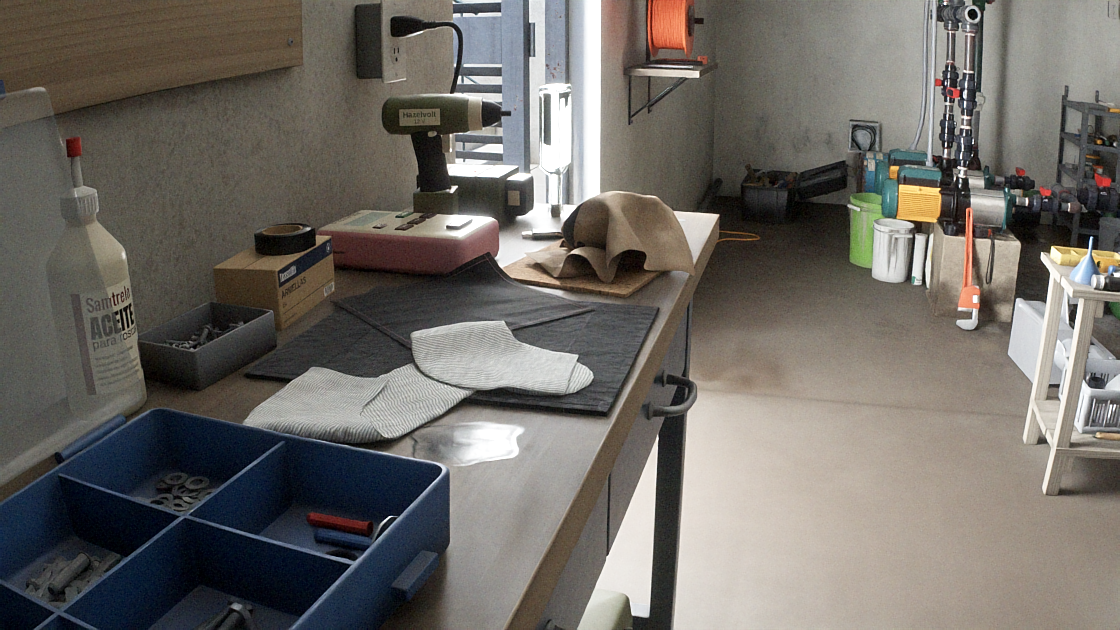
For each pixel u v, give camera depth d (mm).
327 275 938
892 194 3522
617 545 2037
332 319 862
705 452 2465
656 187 3639
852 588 1849
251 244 999
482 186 1234
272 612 434
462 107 1093
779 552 1995
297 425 622
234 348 743
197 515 448
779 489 2265
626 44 2874
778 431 2579
